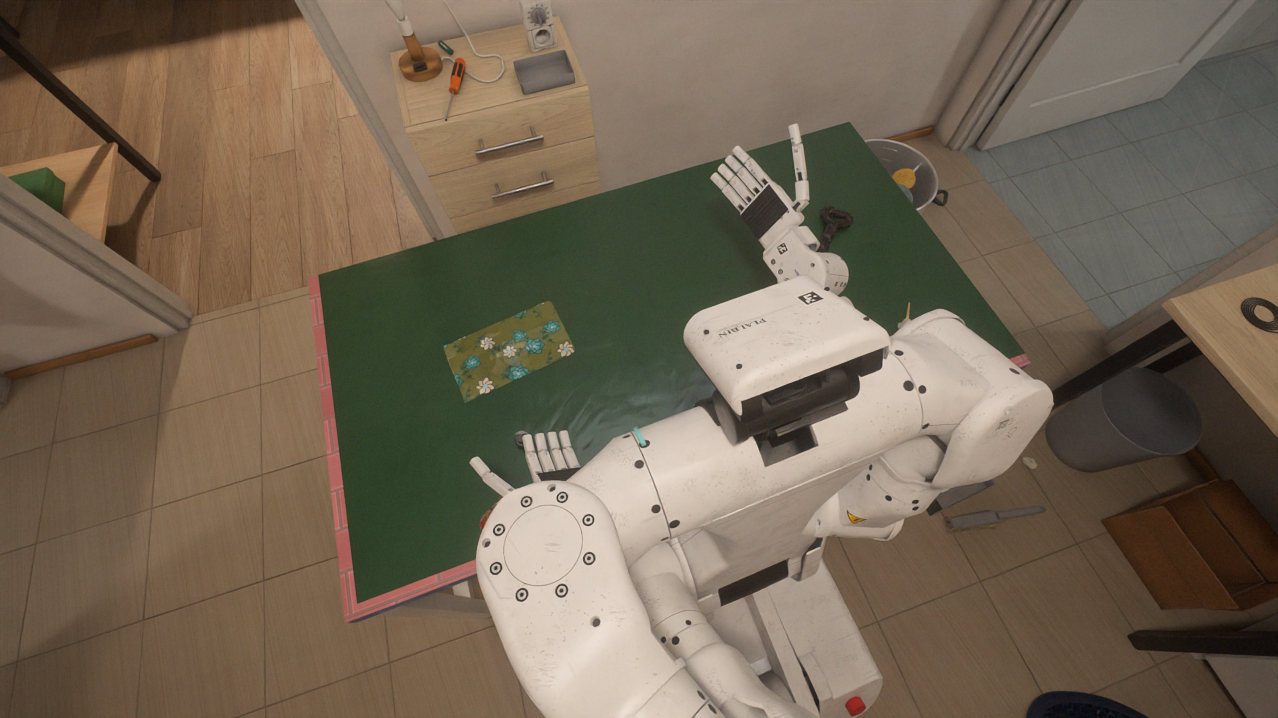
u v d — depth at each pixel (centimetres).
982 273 208.0
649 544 46.8
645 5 151.8
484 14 140.4
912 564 162.6
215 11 288.0
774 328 40.2
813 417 47.4
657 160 203.7
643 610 39.1
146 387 191.9
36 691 151.3
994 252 212.5
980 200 223.9
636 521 44.8
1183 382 171.1
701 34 164.9
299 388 190.9
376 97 149.9
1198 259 209.5
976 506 169.8
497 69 135.5
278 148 242.8
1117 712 143.5
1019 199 223.8
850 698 118.3
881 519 68.7
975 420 51.2
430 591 91.3
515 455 100.8
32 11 290.4
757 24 168.1
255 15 286.0
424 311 114.8
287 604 160.3
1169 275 206.5
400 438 102.5
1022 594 158.5
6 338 179.2
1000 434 52.8
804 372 37.7
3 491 176.3
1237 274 149.6
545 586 39.3
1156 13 198.5
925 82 213.5
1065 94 222.1
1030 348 193.7
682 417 49.7
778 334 39.5
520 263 119.9
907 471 62.3
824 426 47.7
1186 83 252.9
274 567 164.8
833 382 43.6
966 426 51.7
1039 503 169.9
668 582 58.2
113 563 166.0
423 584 91.3
